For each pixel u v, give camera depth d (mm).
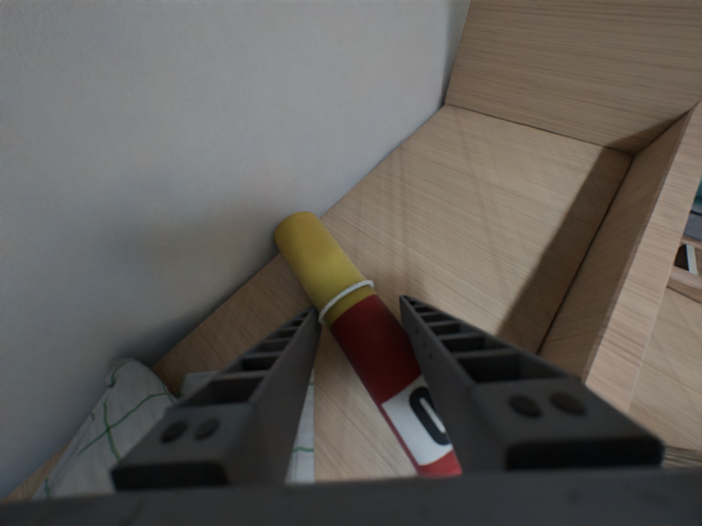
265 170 147
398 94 199
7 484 131
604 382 84
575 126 193
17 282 97
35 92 81
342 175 199
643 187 139
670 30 138
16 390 112
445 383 59
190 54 103
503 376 57
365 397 120
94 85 89
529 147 200
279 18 119
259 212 158
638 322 93
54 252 100
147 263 125
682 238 561
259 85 125
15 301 98
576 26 158
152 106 101
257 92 126
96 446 104
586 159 186
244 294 158
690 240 556
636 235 114
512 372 56
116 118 96
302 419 117
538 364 51
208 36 104
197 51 104
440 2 188
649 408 189
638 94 161
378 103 188
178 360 140
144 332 143
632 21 144
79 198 98
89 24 82
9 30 73
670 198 120
